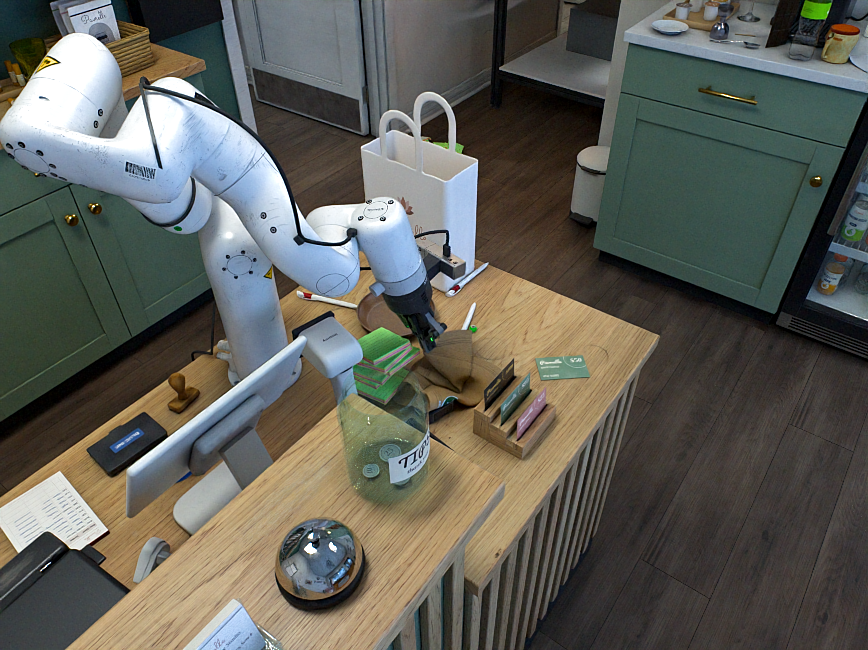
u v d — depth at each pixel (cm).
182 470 85.6
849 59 186.7
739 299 234.0
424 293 100.2
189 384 115.8
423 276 98.8
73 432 205.8
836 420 206.1
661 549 174.5
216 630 54.8
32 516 95.8
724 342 232.6
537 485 99.6
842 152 189.6
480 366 113.2
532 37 427.2
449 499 70.0
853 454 196.4
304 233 83.1
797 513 182.0
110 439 105.1
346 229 91.8
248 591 62.8
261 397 89.4
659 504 184.6
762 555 172.9
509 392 105.8
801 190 201.8
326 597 60.2
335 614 61.1
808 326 227.6
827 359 225.8
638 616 161.4
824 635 157.6
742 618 160.8
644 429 204.3
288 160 334.3
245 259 96.1
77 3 183.5
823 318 219.4
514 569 107.6
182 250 227.5
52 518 95.5
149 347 233.9
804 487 188.1
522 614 132.3
